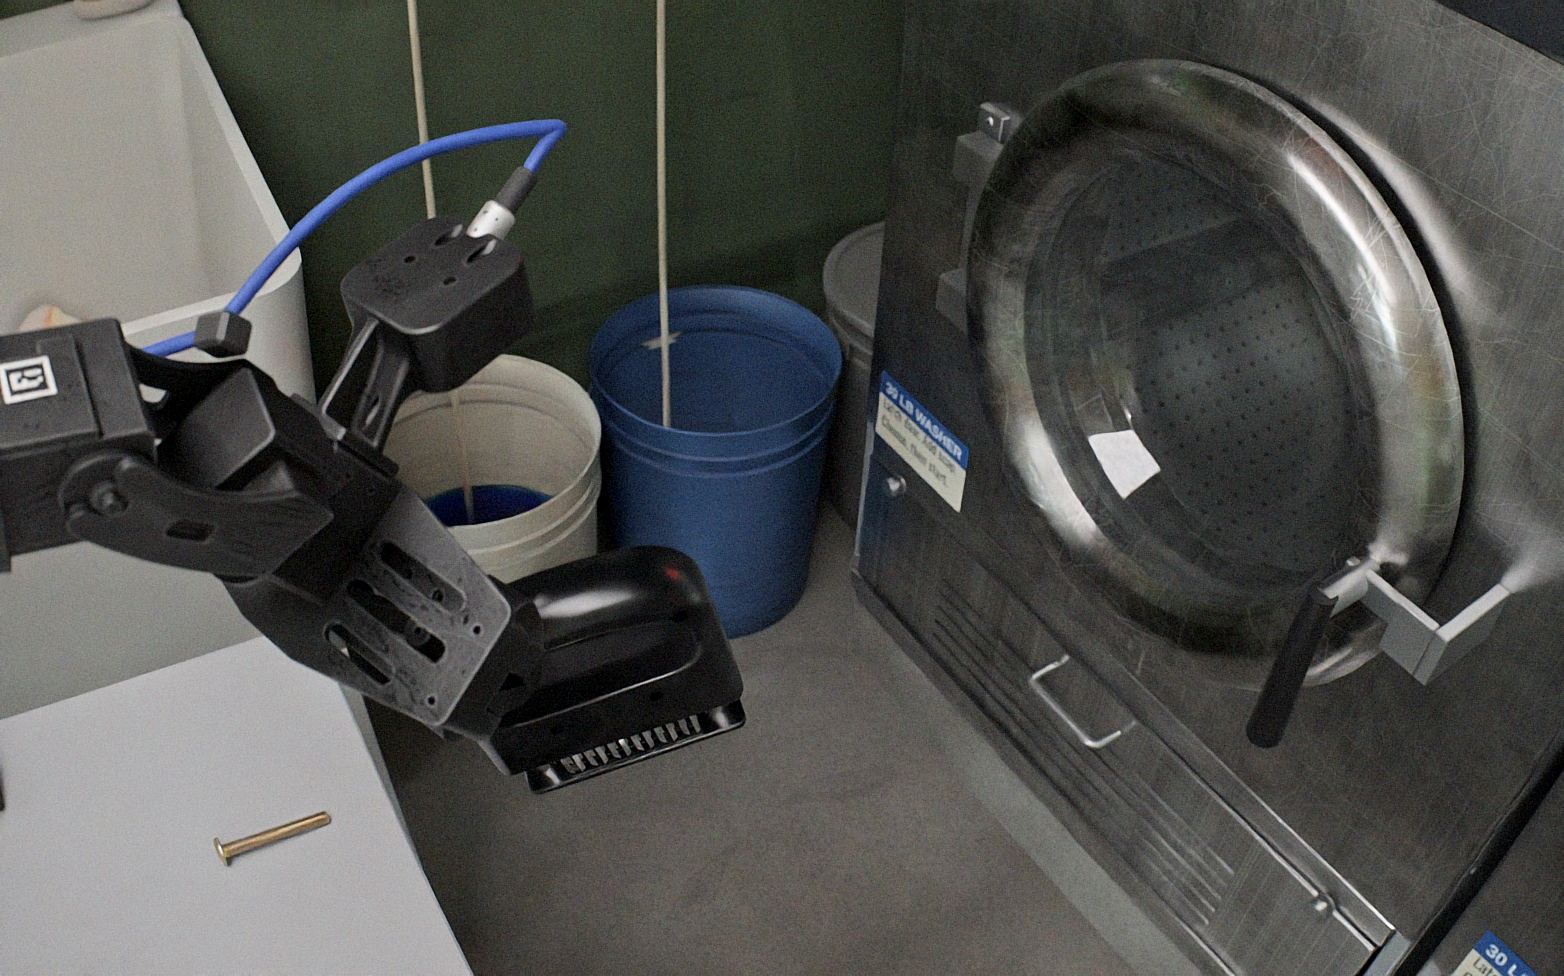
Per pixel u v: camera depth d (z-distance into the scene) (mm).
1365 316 813
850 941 1369
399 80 1406
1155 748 1189
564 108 1545
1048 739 1337
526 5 1447
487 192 1544
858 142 1833
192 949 573
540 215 1604
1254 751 1081
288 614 394
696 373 1802
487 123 1497
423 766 1513
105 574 804
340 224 1453
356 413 392
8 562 294
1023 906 1416
